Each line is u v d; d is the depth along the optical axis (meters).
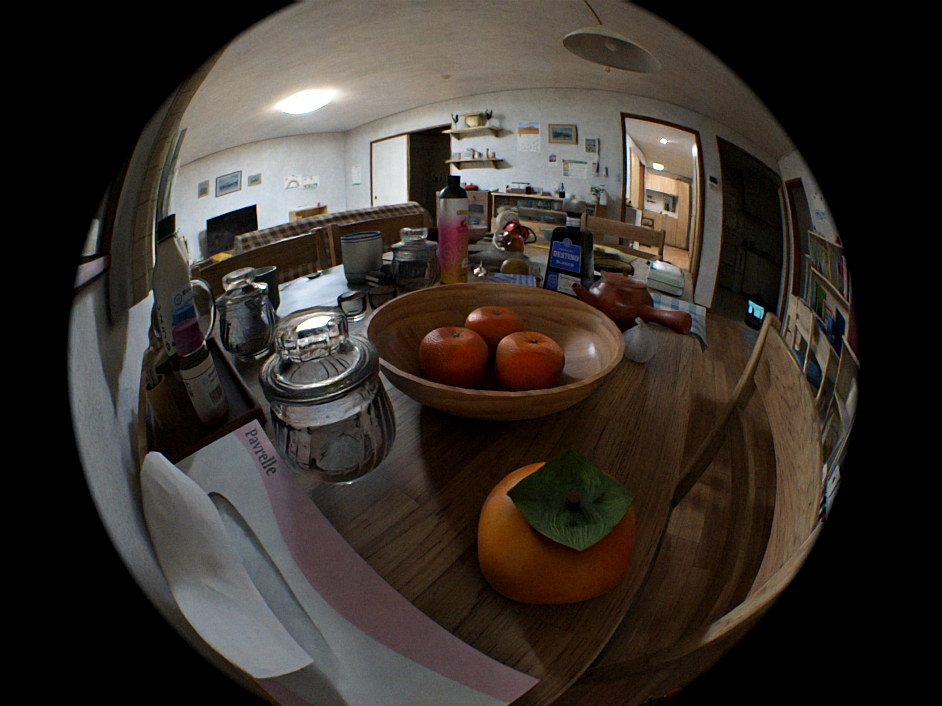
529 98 2.904
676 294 0.628
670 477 0.207
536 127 3.077
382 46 1.484
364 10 0.641
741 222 3.573
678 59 0.618
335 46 1.225
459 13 0.941
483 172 3.810
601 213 2.978
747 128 0.964
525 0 0.589
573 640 0.110
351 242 0.578
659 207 7.772
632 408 0.288
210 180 3.254
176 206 2.864
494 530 0.135
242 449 0.171
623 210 2.957
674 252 6.710
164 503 0.063
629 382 0.328
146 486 0.056
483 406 0.213
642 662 0.121
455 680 0.068
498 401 0.206
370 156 4.869
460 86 2.917
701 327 0.480
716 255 2.444
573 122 2.781
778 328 0.261
